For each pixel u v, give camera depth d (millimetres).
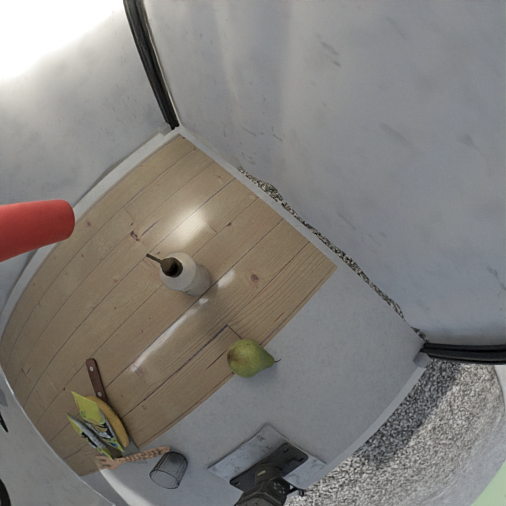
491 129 102
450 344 345
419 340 440
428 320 374
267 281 484
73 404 375
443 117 141
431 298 347
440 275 287
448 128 145
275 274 489
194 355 436
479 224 177
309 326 457
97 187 558
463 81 92
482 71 60
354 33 134
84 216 530
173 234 514
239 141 481
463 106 113
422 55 107
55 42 149
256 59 253
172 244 507
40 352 410
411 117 171
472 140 131
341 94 210
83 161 486
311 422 392
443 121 144
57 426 336
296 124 314
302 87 247
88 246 504
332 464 353
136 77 419
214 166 570
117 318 454
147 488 304
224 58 300
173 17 250
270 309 467
